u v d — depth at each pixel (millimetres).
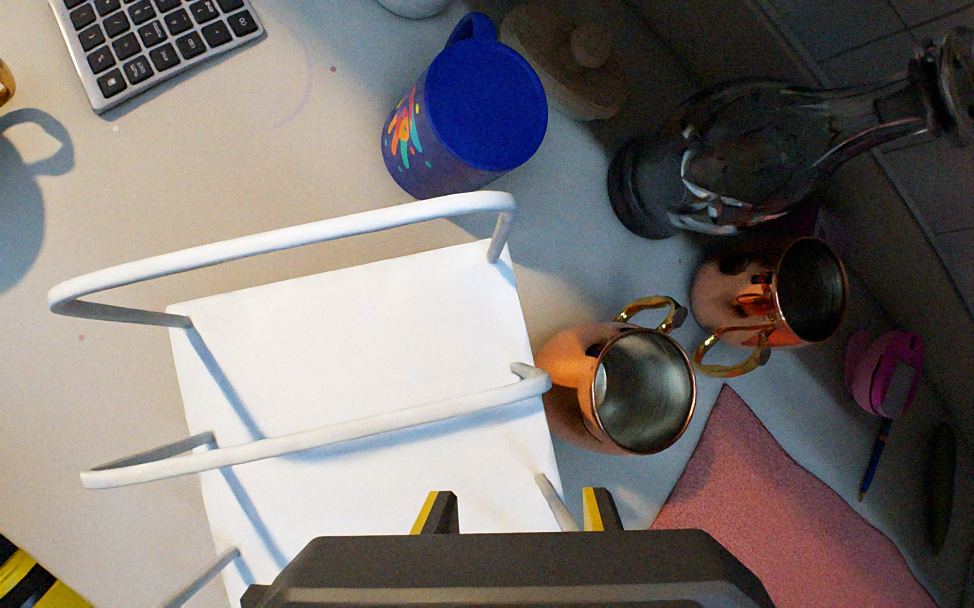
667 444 434
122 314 250
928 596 715
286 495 318
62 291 186
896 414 606
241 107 428
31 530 357
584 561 138
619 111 516
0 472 352
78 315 218
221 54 424
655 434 467
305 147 445
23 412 363
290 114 441
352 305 326
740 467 582
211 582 405
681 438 562
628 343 503
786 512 604
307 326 323
